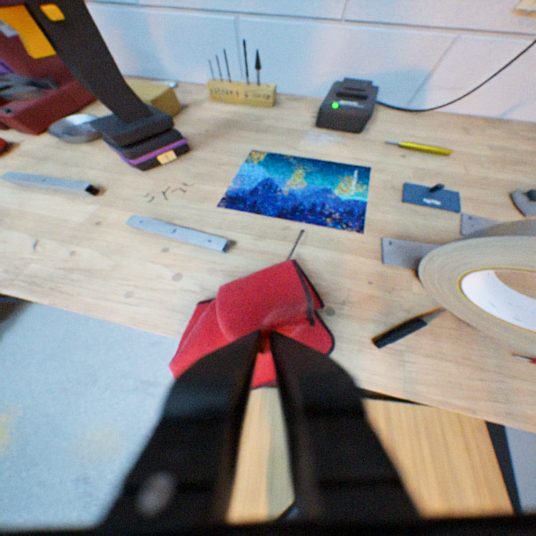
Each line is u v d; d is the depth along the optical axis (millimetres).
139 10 330
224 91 365
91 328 942
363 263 211
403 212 248
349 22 290
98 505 664
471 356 168
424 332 177
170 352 895
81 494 676
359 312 185
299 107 378
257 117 358
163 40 366
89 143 314
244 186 268
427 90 352
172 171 282
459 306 172
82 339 918
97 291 193
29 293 191
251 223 237
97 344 908
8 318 961
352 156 304
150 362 874
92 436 750
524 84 315
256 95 361
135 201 253
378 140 326
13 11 137
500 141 328
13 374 847
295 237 227
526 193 259
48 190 260
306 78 376
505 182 278
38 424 766
